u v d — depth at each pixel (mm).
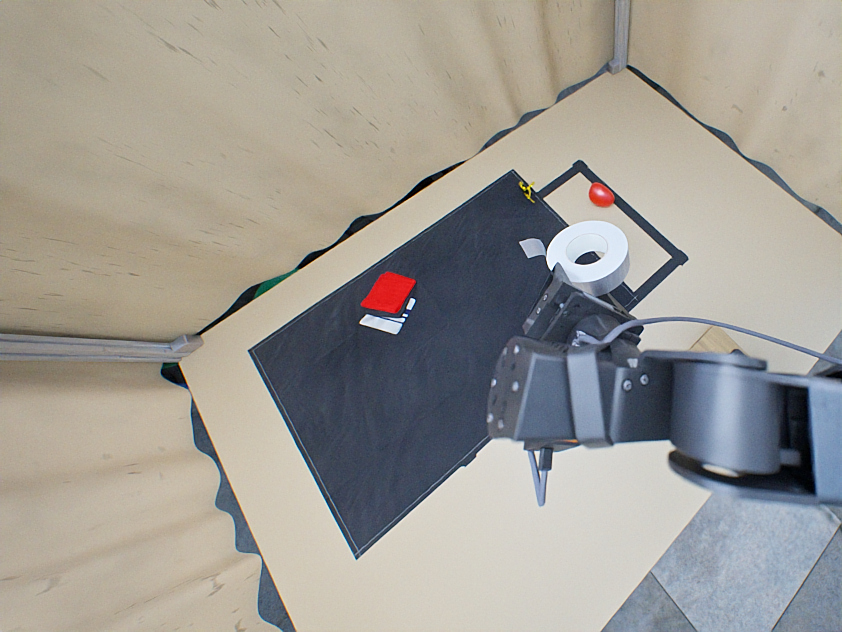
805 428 154
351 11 425
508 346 178
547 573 475
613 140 773
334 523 490
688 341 604
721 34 606
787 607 1064
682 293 637
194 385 556
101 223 401
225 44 366
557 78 785
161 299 512
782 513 1157
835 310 632
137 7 308
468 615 455
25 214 356
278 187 526
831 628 1042
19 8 273
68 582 333
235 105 411
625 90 834
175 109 386
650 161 753
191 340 566
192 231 473
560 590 468
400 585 466
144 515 419
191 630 383
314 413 544
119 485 409
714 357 138
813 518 1153
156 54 338
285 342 586
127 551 381
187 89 375
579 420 139
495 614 456
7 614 295
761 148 722
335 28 430
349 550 479
